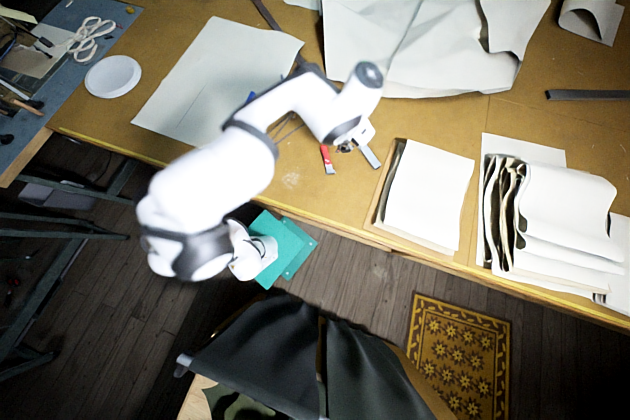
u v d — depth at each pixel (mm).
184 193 220
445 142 881
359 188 822
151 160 863
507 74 941
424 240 717
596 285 613
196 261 259
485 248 743
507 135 889
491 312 1418
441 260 740
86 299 1456
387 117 919
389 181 812
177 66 1011
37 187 1442
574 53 1023
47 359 1303
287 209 799
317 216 789
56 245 1567
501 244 696
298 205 803
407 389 690
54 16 1121
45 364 1344
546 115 918
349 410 518
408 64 874
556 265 632
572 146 872
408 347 1357
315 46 1047
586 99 934
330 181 831
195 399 707
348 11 921
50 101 955
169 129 906
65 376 1325
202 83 980
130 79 971
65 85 982
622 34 1059
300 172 844
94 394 1296
